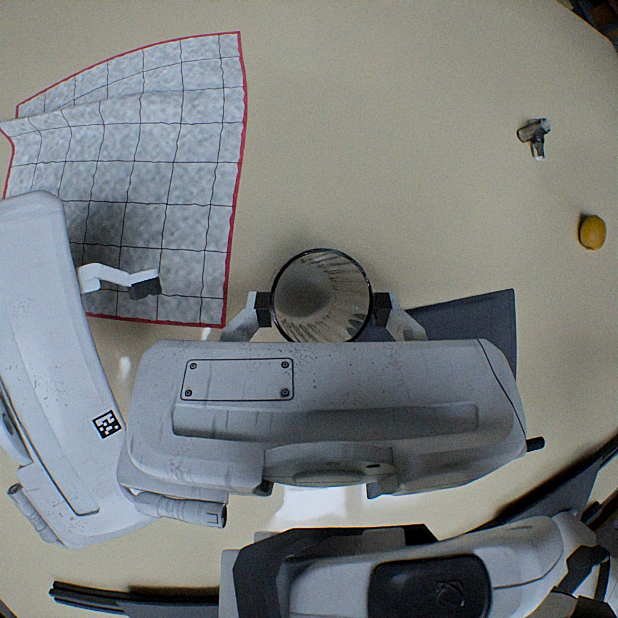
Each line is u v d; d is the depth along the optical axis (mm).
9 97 192
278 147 270
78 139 223
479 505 371
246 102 257
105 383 131
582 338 386
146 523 141
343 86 276
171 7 225
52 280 109
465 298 324
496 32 311
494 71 313
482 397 133
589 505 482
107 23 210
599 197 376
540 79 333
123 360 258
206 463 111
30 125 186
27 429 100
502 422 119
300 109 270
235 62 249
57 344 112
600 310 394
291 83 266
